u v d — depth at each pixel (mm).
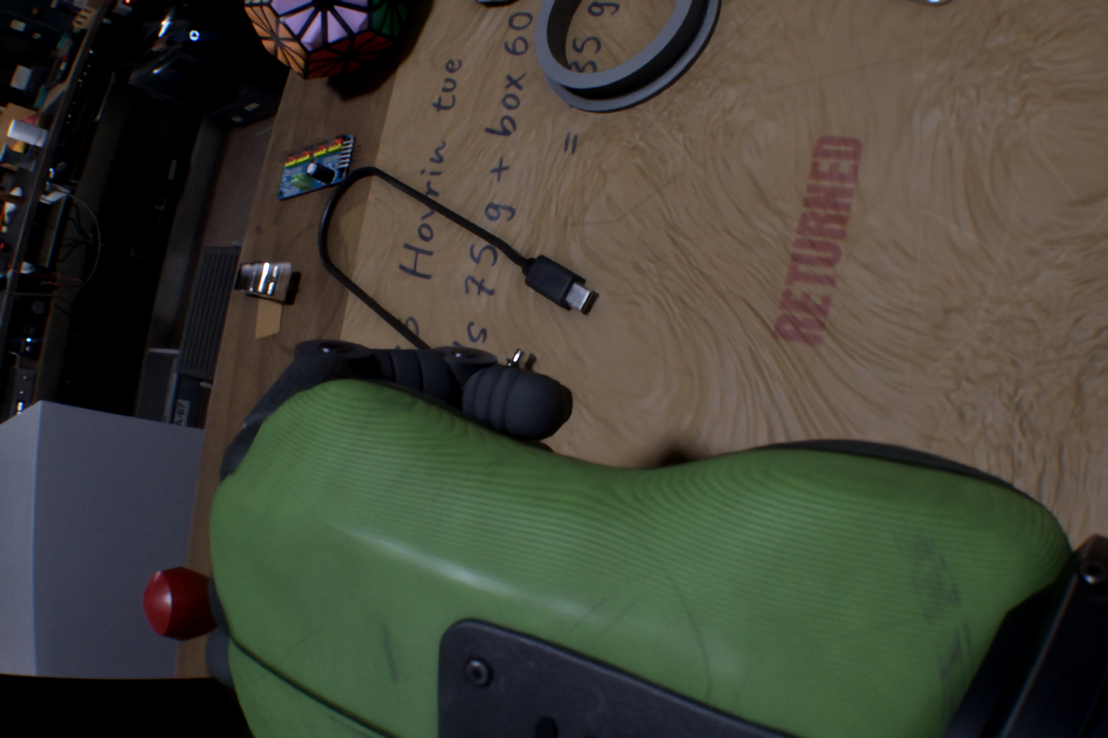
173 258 2378
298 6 308
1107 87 153
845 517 63
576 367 249
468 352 156
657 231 239
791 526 65
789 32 220
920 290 184
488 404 148
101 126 2111
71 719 181
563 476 79
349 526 79
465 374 150
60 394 2097
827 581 61
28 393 1491
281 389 114
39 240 1992
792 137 214
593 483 78
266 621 89
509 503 77
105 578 691
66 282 2085
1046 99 166
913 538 61
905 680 55
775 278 211
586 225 257
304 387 114
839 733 55
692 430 219
